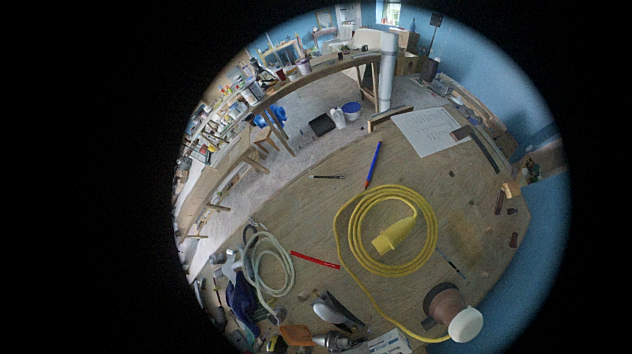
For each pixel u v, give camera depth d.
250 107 0.549
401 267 0.275
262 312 0.233
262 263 0.277
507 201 0.320
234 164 0.798
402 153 0.353
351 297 0.265
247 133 0.833
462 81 1.592
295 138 1.395
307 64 0.536
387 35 0.526
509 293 0.212
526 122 1.012
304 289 0.266
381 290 0.270
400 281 0.275
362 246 0.288
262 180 1.263
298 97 1.643
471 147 0.367
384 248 0.250
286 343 0.211
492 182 0.336
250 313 0.212
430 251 0.284
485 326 0.184
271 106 1.106
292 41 1.414
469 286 0.262
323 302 0.226
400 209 0.316
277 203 0.319
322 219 0.310
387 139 0.365
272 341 0.180
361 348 0.197
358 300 0.263
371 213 0.314
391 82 1.042
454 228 0.303
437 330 0.232
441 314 0.197
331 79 1.761
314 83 1.750
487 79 1.147
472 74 1.308
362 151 0.354
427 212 0.307
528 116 0.920
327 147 1.344
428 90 1.670
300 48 1.752
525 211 0.311
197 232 0.853
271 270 0.274
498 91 1.135
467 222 0.306
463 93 1.598
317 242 0.297
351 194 0.325
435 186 0.330
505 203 0.319
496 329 0.150
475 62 1.073
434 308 0.215
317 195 0.324
